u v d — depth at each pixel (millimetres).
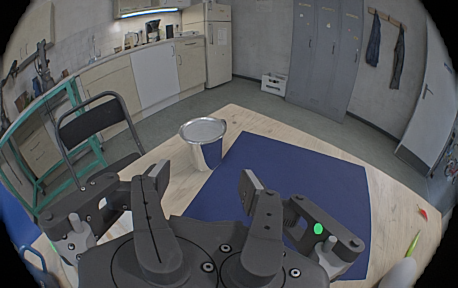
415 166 867
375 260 86
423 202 100
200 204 199
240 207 195
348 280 83
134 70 1417
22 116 296
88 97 1101
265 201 78
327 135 1520
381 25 820
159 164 105
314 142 294
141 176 77
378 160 1150
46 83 486
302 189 210
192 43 1790
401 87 1022
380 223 130
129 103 1541
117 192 67
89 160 1239
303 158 260
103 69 1120
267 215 60
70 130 443
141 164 254
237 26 2378
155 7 1367
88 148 1330
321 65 1527
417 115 727
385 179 192
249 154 273
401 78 966
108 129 1483
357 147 1341
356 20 887
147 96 1699
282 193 208
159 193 91
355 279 79
